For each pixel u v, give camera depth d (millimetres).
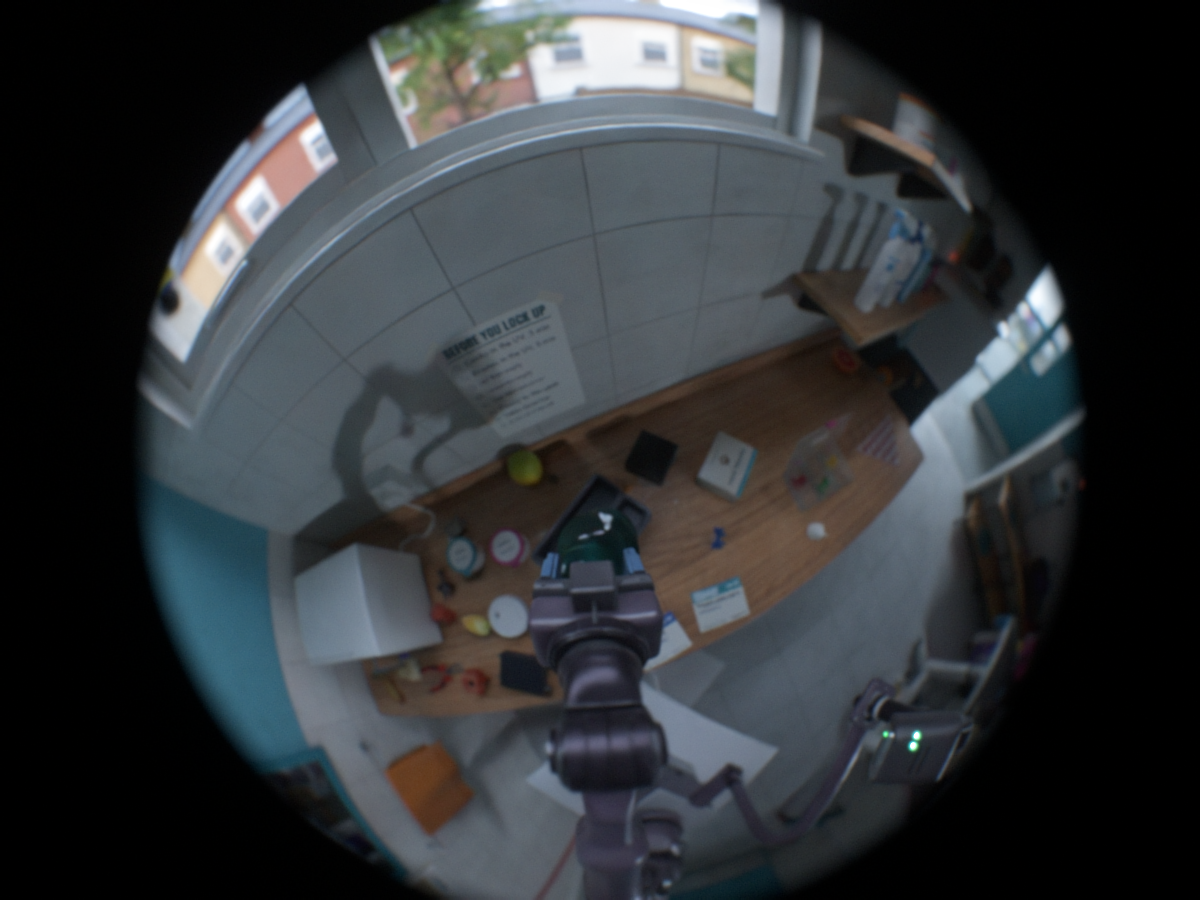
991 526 850
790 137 189
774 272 470
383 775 265
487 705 478
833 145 185
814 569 544
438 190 163
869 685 148
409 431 464
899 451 623
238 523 290
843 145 179
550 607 177
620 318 464
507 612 549
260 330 137
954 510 1168
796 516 605
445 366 389
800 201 308
